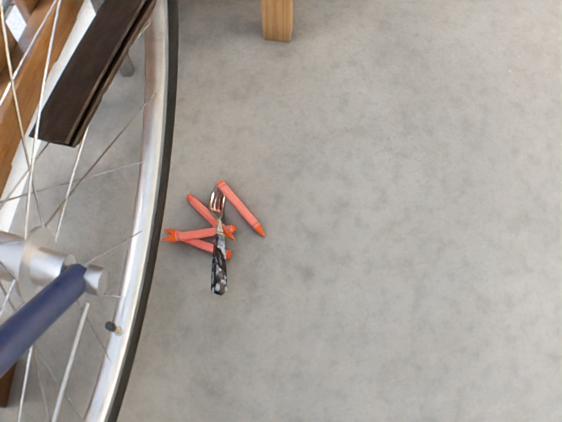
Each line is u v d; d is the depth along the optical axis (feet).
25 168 2.912
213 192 2.614
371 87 2.927
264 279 2.474
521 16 3.183
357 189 2.672
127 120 2.825
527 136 2.813
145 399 2.220
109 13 1.411
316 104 2.876
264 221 2.596
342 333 2.370
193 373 2.280
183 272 2.481
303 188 2.671
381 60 3.005
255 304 2.423
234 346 2.338
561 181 2.699
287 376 2.284
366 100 2.891
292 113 2.851
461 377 2.277
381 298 2.440
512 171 2.722
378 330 2.376
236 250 2.532
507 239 2.562
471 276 2.484
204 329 2.368
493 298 2.436
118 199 2.632
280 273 2.488
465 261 2.516
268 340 2.353
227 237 2.559
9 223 2.766
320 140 2.785
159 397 2.227
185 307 2.410
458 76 2.970
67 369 0.978
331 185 2.679
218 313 2.402
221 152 2.749
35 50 2.233
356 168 2.720
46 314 0.852
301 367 2.302
